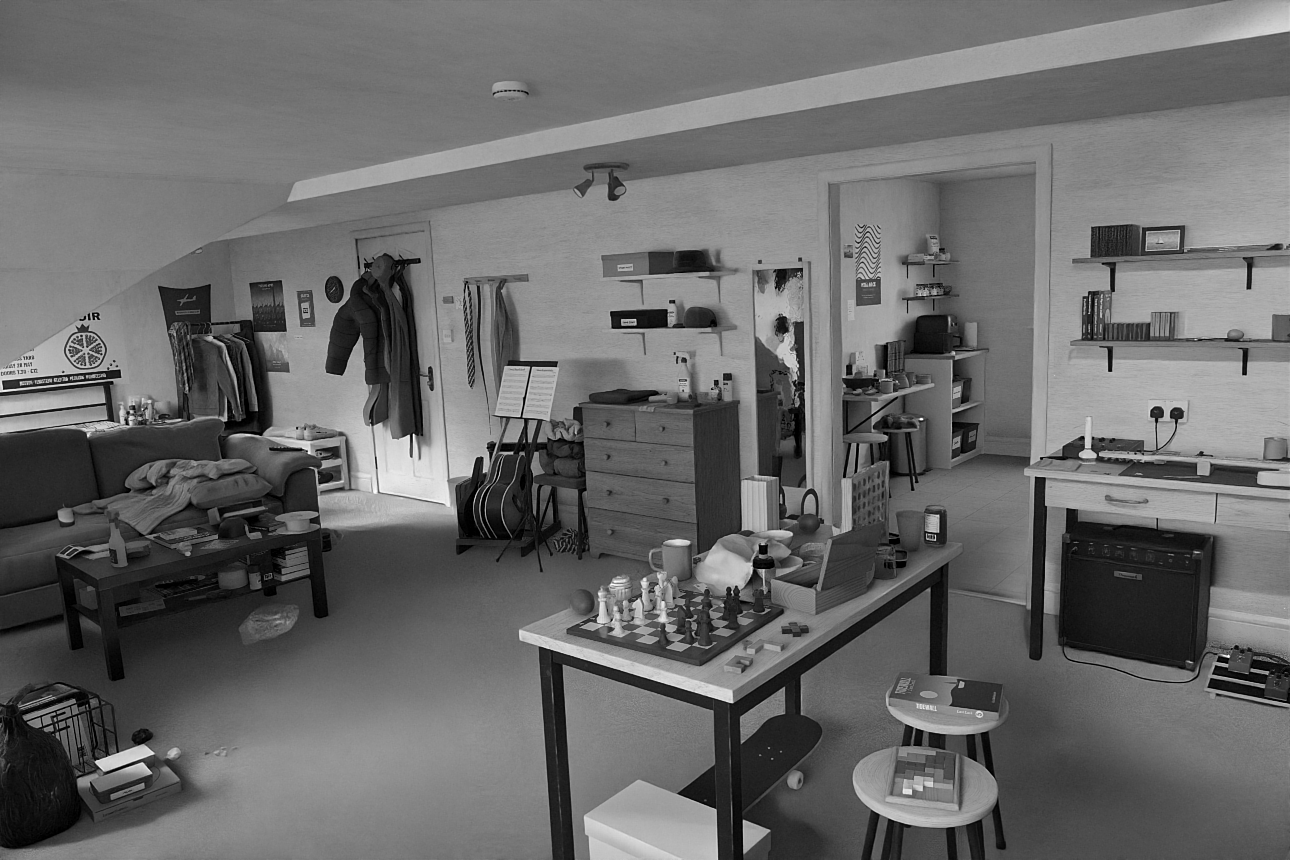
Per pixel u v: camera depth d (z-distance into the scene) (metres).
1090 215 3.812
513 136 3.666
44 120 2.875
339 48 2.256
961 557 5.050
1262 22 2.092
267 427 8.378
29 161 3.616
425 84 2.692
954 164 4.124
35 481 4.942
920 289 7.351
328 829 2.694
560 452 5.356
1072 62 2.363
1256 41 2.154
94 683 3.819
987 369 7.839
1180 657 3.486
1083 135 3.782
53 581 4.527
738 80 2.829
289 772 3.035
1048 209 3.900
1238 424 3.583
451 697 3.568
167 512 4.967
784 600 2.234
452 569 5.250
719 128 3.153
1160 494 3.281
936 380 7.337
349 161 4.107
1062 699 3.312
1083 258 3.665
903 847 2.491
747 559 2.468
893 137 3.506
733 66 2.642
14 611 4.397
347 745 3.209
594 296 5.625
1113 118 3.701
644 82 2.803
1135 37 2.263
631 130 3.301
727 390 5.001
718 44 2.391
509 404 5.262
